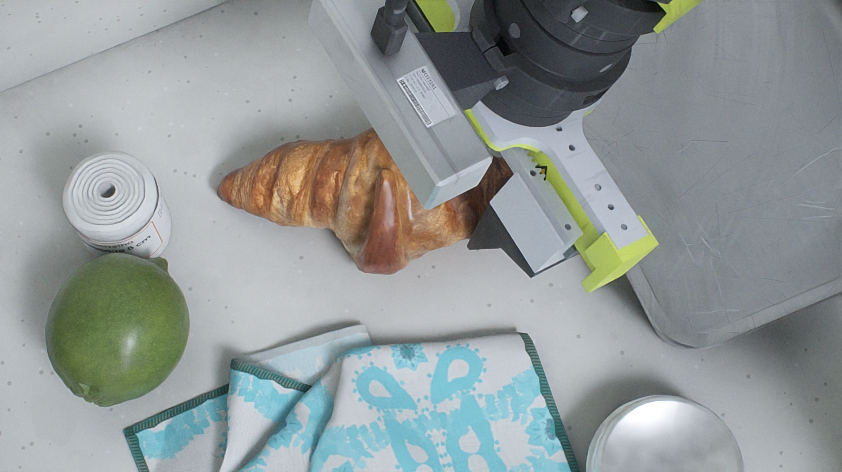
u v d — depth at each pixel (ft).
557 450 2.034
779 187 2.201
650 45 2.305
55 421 2.069
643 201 2.194
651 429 1.970
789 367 2.090
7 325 2.129
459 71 1.663
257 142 2.248
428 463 1.996
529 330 2.118
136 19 2.273
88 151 2.245
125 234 2.032
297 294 2.144
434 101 1.603
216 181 2.221
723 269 2.148
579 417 2.063
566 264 2.159
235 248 2.176
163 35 2.329
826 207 2.187
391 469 1.971
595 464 1.963
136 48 2.319
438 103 1.603
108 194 2.077
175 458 2.041
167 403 2.078
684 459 1.953
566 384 2.083
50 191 2.218
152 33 2.330
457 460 2.024
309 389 2.050
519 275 2.153
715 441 1.963
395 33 1.561
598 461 1.953
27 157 2.242
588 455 1.997
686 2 1.562
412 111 1.593
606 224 1.807
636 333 2.114
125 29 2.285
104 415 2.072
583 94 1.738
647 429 1.971
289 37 2.324
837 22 2.316
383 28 1.576
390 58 1.613
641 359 2.098
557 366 2.095
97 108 2.276
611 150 2.230
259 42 2.321
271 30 2.330
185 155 2.240
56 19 2.176
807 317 2.121
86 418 2.070
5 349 2.114
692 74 2.283
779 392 2.075
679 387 2.080
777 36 2.310
